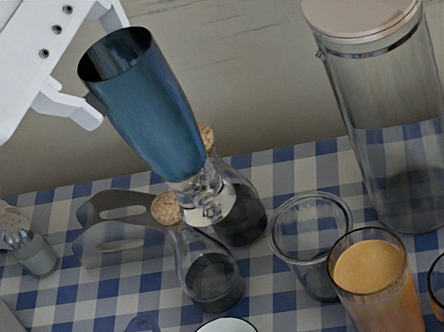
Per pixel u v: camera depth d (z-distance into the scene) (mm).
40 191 1252
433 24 1131
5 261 1198
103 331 1090
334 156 1137
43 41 631
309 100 1234
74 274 1152
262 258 1083
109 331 1088
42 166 1347
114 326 1090
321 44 839
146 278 1116
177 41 1163
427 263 1015
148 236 1095
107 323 1095
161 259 1125
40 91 628
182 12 1128
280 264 1071
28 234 1115
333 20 831
